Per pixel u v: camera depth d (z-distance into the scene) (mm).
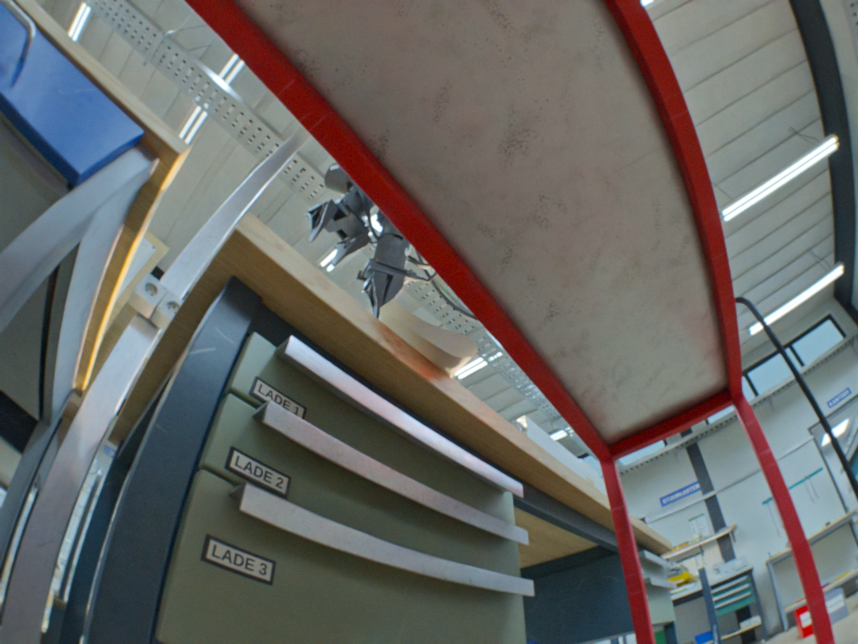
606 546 951
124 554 183
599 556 1066
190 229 3307
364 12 258
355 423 435
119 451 643
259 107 2658
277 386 371
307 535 277
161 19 1967
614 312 481
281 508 272
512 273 441
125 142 280
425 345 540
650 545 1188
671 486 4497
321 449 336
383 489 416
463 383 4846
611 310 479
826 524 2502
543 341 512
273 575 261
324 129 305
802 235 3382
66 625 345
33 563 347
